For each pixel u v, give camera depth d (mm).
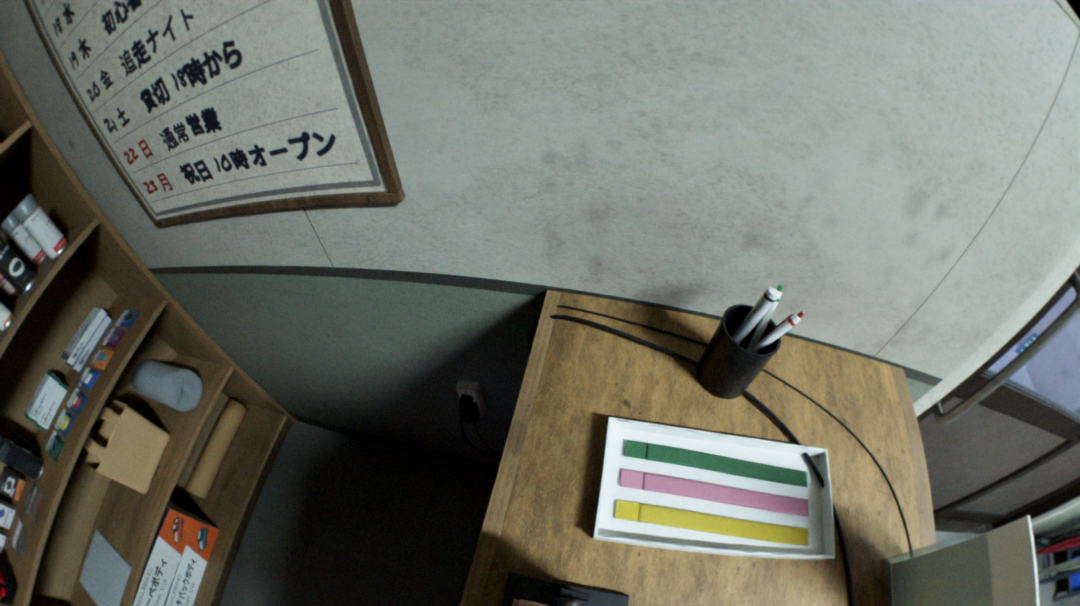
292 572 1225
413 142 385
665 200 374
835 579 307
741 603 317
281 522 1326
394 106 346
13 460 490
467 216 468
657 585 340
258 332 911
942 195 210
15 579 419
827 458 360
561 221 440
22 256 524
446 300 628
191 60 275
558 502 394
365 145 387
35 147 351
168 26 225
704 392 442
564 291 543
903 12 102
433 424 1133
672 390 448
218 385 1110
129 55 247
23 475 582
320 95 330
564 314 520
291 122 365
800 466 378
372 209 488
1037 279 179
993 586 135
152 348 1099
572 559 363
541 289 552
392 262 576
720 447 403
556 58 272
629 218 409
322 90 324
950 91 127
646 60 251
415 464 1412
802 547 332
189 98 326
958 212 210
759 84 230
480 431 1085
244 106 343
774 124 256
